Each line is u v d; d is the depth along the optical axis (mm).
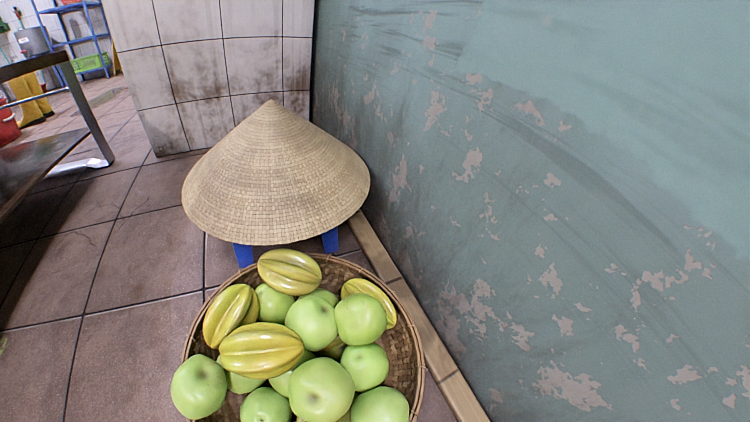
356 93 514
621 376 122
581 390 157
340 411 193
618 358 127
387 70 382
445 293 368
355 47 464
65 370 212
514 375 244
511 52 179
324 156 381
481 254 283
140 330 309
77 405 186
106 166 626
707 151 65
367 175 463
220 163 333
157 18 418
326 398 194
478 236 284
